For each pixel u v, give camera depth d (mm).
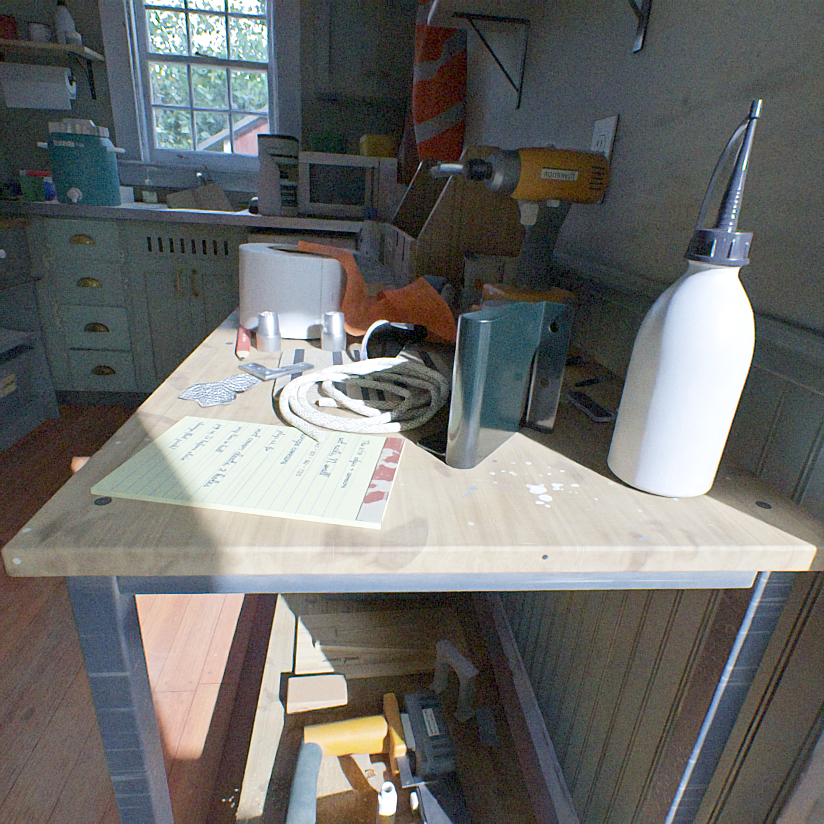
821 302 418
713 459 379
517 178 661
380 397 537
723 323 343
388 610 1264
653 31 664
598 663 767
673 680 592
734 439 507
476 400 392
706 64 562
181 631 1350
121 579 332
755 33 494
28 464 2060
